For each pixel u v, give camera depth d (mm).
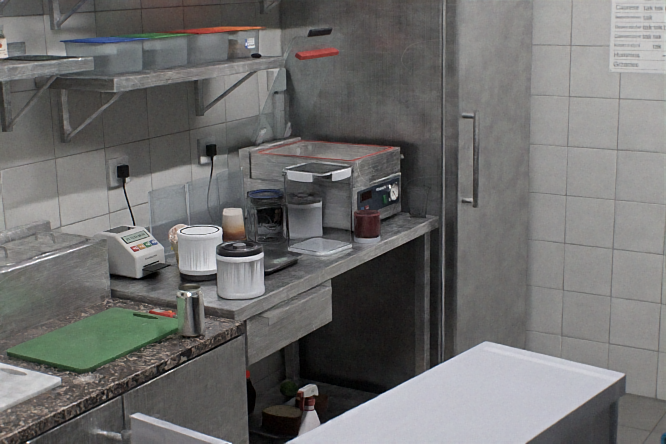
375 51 3747
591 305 4391
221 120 3687
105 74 2925
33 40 2922
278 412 3682
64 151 3065
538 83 4310
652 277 4231
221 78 3663
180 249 2991
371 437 1721
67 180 3087
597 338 4407
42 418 2131
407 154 3766
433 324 3857
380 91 3770
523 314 4393
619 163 4205
